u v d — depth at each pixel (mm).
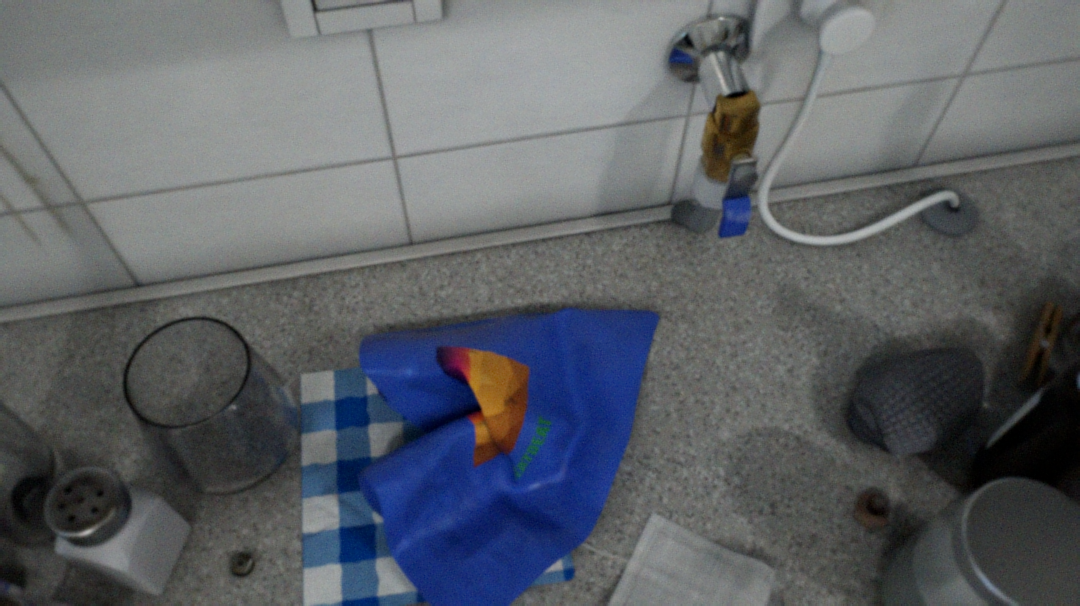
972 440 612
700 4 546
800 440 612
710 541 574
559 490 589
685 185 696
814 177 719
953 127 698
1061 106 701
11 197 574
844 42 532
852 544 575
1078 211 710
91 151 554
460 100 576
